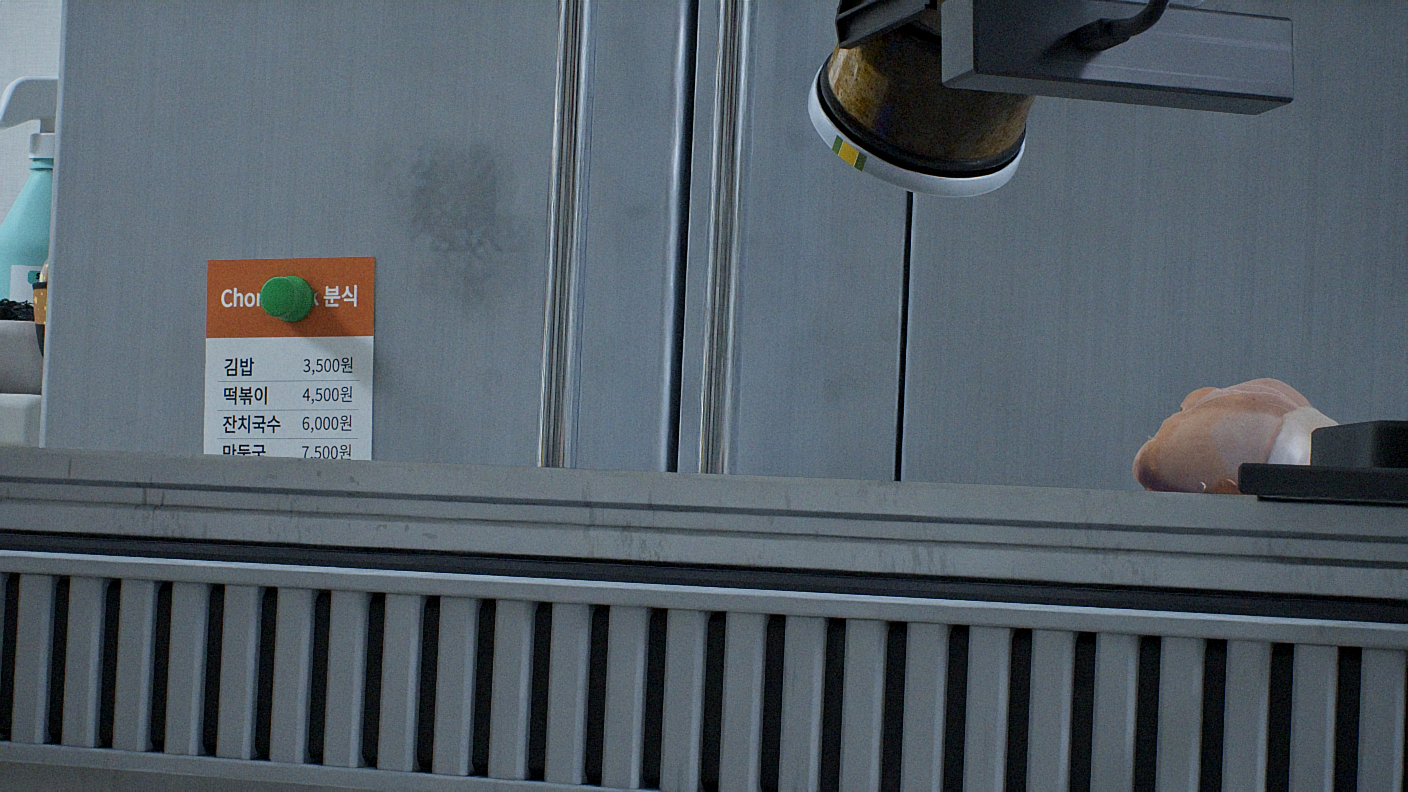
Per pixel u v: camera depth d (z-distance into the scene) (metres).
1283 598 0.689
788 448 1.776
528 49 1.838
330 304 1.871
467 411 1.840
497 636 0.706
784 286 1.781
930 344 1.749
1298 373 1.683
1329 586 0.685
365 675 0.719
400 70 1.864
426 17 1.860
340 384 1.866
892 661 0.677
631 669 0.694
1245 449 1.058
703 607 0.688
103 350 1.919
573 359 1.762
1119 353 1.715
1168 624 0.653
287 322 1.879
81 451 0.794
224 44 1.902
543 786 0.699
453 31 1.854
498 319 1.836
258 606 0.728
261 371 1.883
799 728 0.680
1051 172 1.732
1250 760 0.647
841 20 1.309
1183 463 1.061
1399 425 0.691
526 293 1.831
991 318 1.739
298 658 0.722
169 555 0.770
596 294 1.817
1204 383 1.699
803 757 0.680
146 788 0.780
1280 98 1.210
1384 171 1.674
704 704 0.691
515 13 1.842
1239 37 1.206
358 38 1.874
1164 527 0.698
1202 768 0.653
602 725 0.699
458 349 1.844
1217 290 1.699
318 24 1.883
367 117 1.869
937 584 0.704
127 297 1.915
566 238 1.762
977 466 1.737
